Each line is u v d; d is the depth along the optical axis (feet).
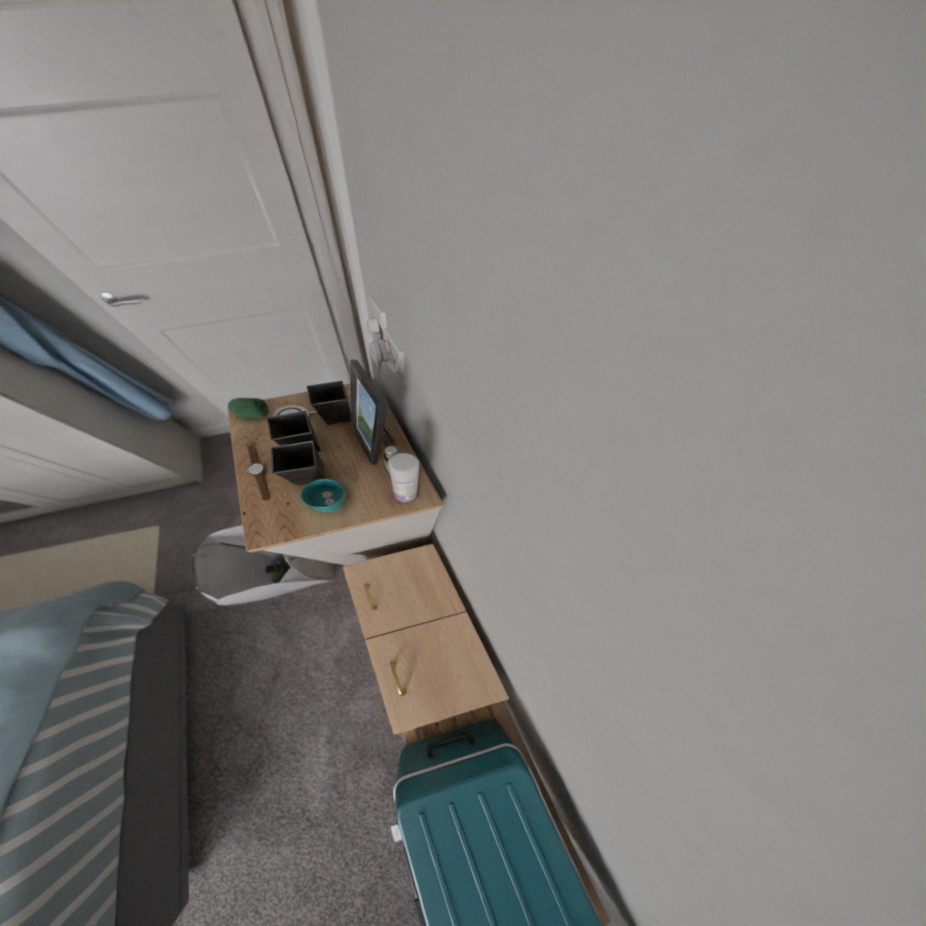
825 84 0.210
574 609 0.879
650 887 1.225
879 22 0.186
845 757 0.366
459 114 0.536
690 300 0.330
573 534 0.728
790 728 0.416
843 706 0.347
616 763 1.043
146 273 3.112
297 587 3.802
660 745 0.738
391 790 3.382
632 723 0.825
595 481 0.583
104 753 2.616
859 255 0.224
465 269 0.710
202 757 3.588
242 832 3.247
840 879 0.436
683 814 0.766
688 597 0.488
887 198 0.205
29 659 2.406
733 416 0.335
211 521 5.281
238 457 2.023
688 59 0.263
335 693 3.884
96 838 2.342
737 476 0.355
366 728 3.684
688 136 0.282
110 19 1.823
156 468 4.756
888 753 0.326
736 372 0.318
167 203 2.665
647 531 0.513
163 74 2.044
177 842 3.002
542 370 0.599
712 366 0.335
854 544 0.286
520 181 0.473
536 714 1.974
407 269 1.035
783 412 0.296
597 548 0.661
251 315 3.824
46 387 3.392
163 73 2.040
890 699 0.307
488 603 1.999
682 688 0.586
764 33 0.224
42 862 2.019
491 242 0.590
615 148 0.339
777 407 0.299
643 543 0.532
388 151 0.831
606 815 1.401
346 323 4.353
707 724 0.561
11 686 2.270
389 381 2.154
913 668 0.283
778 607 0.370
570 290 0.466
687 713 0.601
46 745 2.260
